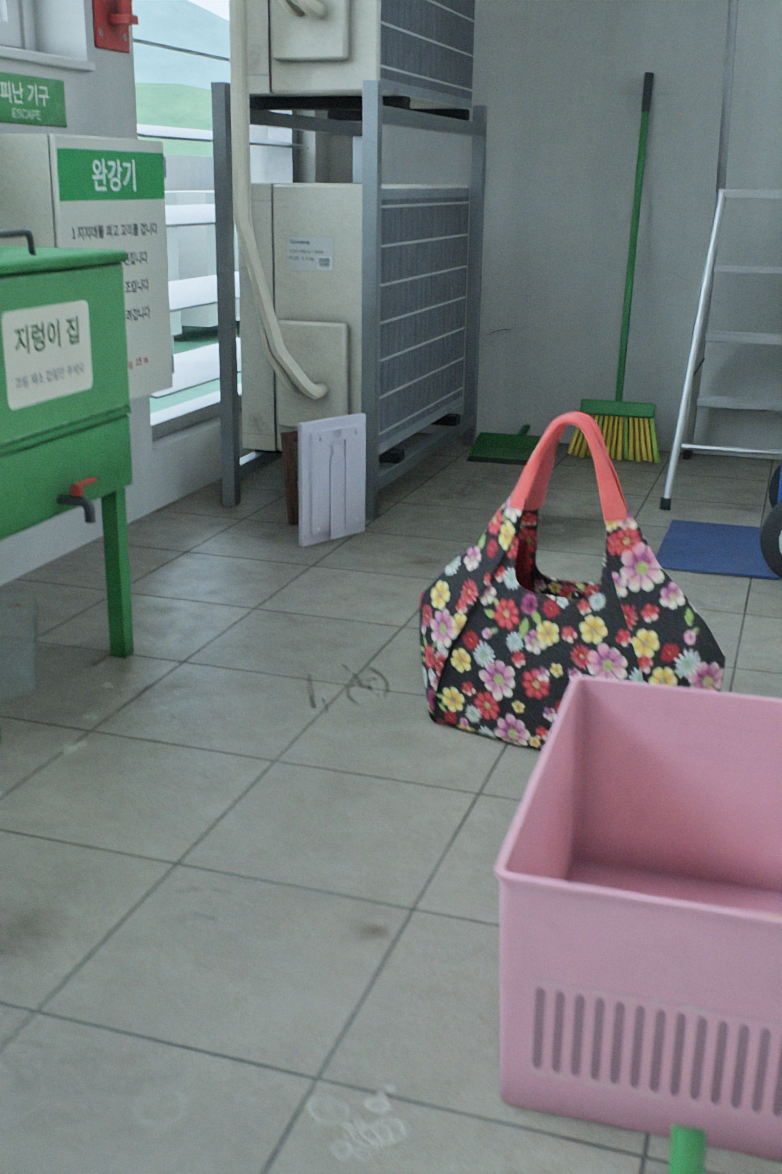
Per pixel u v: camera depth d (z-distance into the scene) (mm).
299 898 1450
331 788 1713
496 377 4002
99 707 1962
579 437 3771
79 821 1615
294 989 1287
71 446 1909
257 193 3012
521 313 3918
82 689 2030
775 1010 1022
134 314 2507
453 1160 1066
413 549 2824
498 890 1472
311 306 3052
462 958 1343
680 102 3602
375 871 1509
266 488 3358
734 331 3737
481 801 1683
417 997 1278
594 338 3871
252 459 3238
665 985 1043
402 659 2176
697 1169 731
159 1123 1103
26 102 2439
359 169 3790
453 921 1410
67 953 1341
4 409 1738
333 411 3081
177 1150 1072
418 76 3114
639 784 1485
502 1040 1113
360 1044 1207
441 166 3864
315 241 3001
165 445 3143
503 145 3789
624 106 3651
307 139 3849
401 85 2999
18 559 2587
